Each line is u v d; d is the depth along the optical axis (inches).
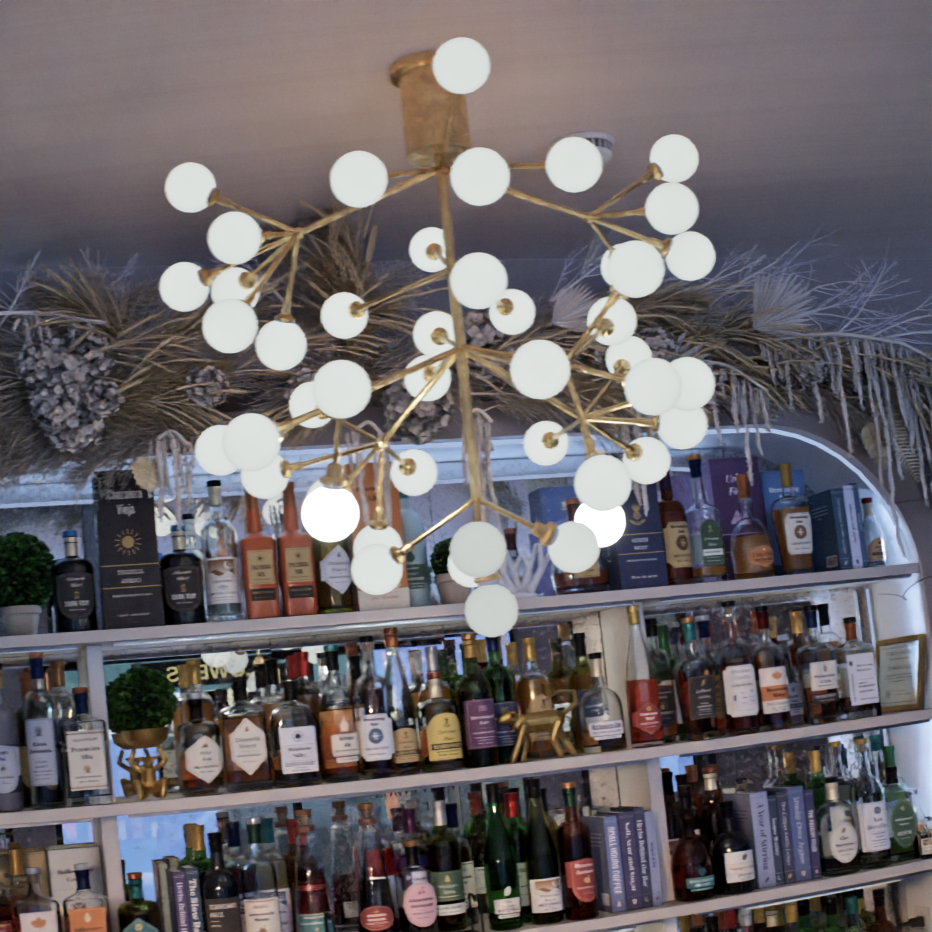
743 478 149.42
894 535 154.20
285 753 131.24
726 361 143.25
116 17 95.74
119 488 131.36
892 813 147.43
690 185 140.16
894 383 145.29
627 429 135.01
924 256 171.05
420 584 141.70
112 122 112.26
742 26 106.75
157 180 125.12
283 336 106.31
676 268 109.30
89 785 126.10
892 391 146.32
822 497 152.23
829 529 151.20
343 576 135.71
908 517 151.72
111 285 131.25
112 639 128.50
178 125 114.40
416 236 120.97
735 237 157.56
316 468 147.63
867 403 148.98
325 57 105.58
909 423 145.20
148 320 124.27
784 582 146.75
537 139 125.28
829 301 152.12
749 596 156.82
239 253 101.50
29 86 104.14
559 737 140.03
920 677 149.58
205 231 139.09
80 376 123.32
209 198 106.60
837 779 145.69
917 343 154.04
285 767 131.05
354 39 103.23
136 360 129.59
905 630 154.34
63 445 123.52
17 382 122.51
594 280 160.04
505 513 104.37
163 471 124.67
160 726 131.76
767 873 142.12
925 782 151.42
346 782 131.71
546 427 121.89
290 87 109.96
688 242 108.62
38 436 126.09
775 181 141.07
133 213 132.17
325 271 135.12
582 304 137.97
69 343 124.29
